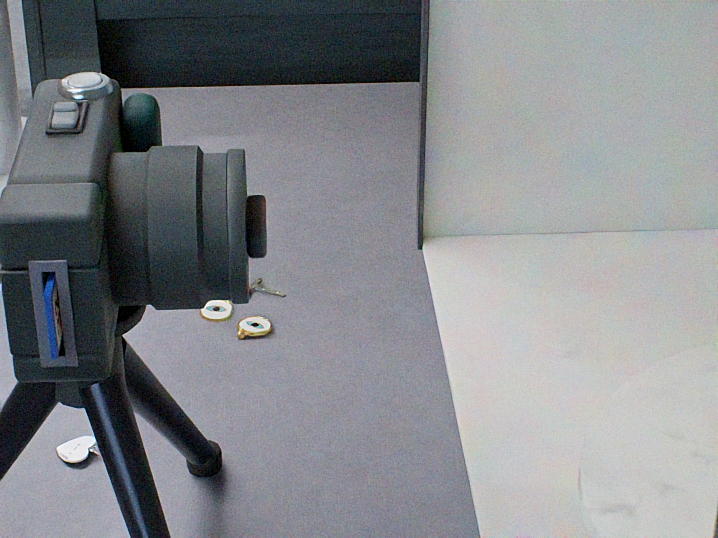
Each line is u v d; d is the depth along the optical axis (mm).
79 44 1098
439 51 787
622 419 654
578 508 637
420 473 664
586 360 736
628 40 790
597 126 815
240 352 748
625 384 678
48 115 525
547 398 707
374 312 781
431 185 827
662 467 625
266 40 1169
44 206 466
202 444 644
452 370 728
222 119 991
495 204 836
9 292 474
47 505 644
